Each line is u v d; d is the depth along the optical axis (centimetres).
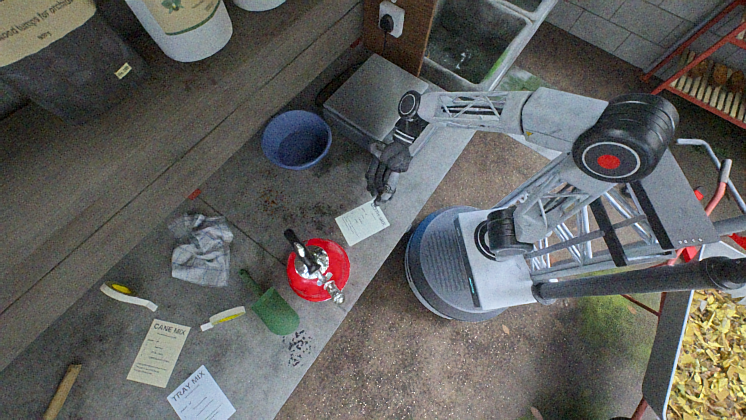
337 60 114.7
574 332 159.1
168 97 46.7
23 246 37.5
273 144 95.8
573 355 154.8
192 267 81.9
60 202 39.5
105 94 43.0
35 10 33.0
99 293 79.2
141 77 46.4
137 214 73.6
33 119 43.8
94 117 44.3
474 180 189.5
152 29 43.1
